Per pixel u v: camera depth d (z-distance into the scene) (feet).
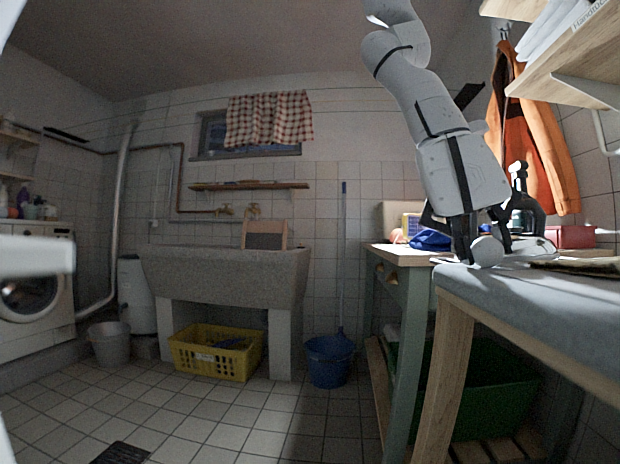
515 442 2.192
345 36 4.750
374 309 5.661
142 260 4.479
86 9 3.244
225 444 2.530
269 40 4.909
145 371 4.105
